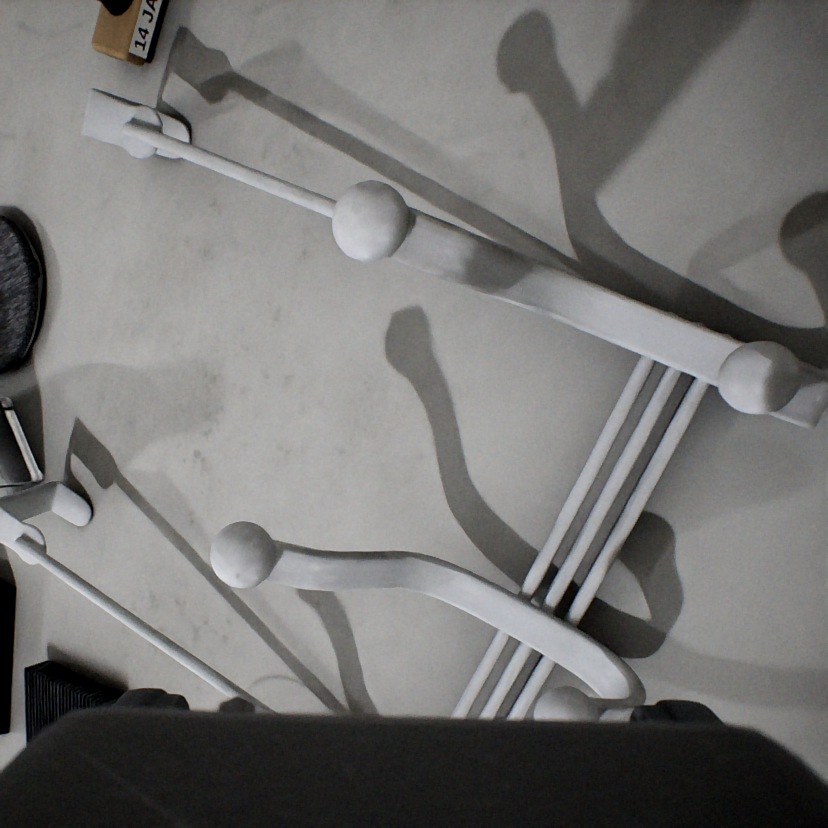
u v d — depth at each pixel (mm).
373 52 274
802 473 202
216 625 350
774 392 158
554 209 239
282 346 312
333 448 300
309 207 262
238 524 217
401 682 289
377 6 272
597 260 232
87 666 416
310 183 297
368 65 276
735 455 212
